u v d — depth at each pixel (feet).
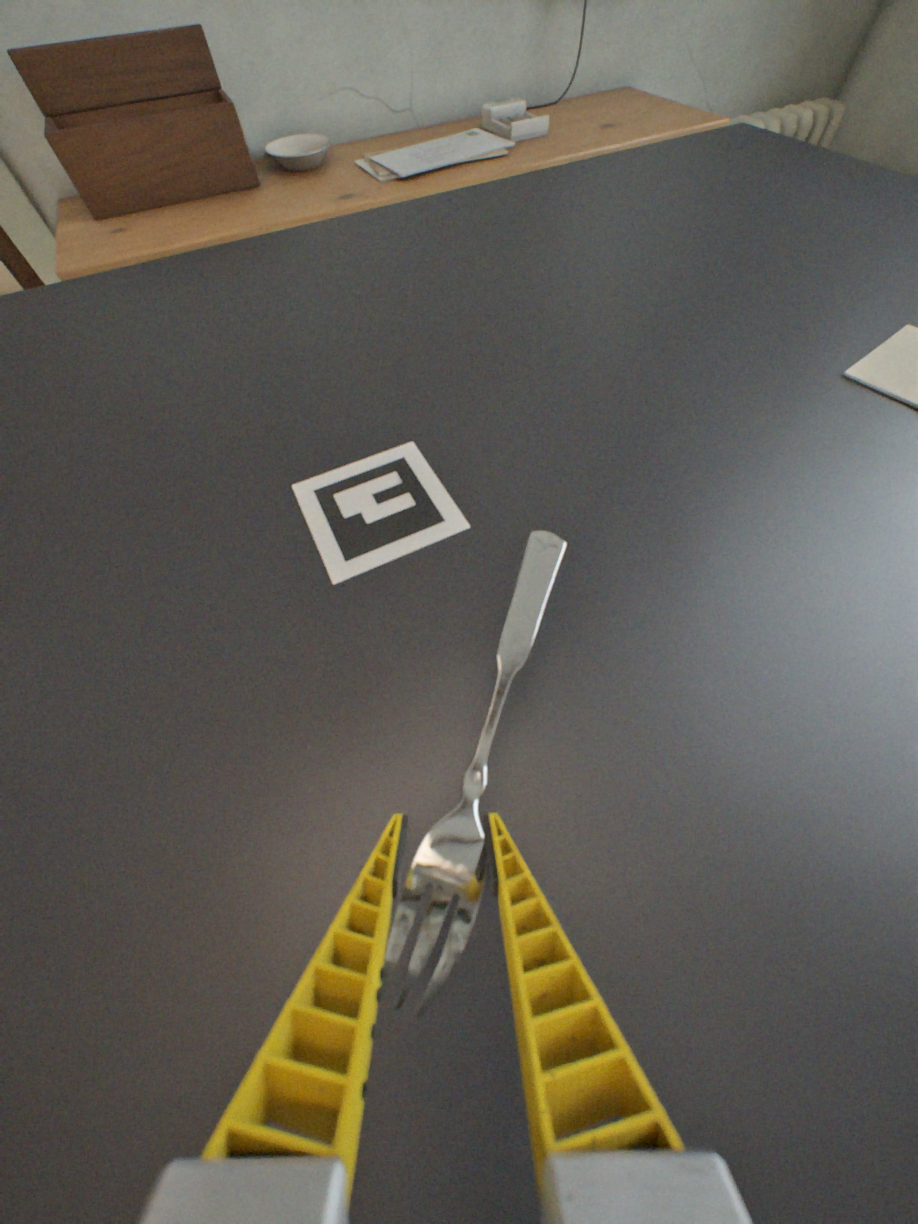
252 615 0.879
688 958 0.578
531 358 1.301
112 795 0.713
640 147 2.217
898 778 0.679
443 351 1.339
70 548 0.990
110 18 1.959
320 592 0.901
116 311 1.553
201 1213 0.205
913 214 1.696
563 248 1.666
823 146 3.510
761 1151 0.490
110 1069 0.546
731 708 0.745
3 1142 0.517
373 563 0.933
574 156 2.328
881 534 0.919
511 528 0.968
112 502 1.060
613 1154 0.227
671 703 0.754
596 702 0.760
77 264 1.856
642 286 1.494
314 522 1.000
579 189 1.963
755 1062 0.526
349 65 2.372
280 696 0.789
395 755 0.727
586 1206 0.208
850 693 0.750
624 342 1.324
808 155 2.065
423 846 0.490
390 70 2.448
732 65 3.156
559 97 2.879
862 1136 0.493
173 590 0.919
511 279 1.557
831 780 0.681
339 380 1.283
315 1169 0.220
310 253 1.734
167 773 0.727
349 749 0.736
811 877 0.618
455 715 0.758
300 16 2.179
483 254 1.668
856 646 0.793
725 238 1.655
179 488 1.076
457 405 1.200
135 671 0.826
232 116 2.031
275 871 0.649
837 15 3.204
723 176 1.973
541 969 0.335
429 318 1.442
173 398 1.270
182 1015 0.569
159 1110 0.526
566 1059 0.308
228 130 2.059
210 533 0.996
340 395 1.245
